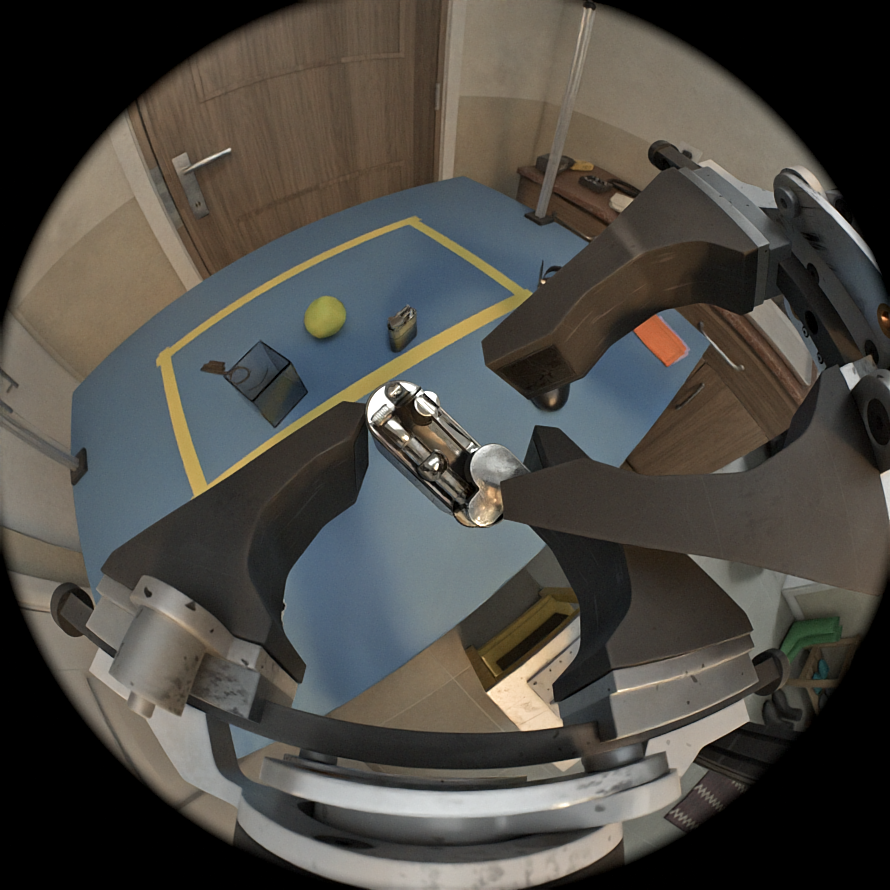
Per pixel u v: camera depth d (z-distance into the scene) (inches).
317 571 14.08
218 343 19.66
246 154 20.42
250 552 2.02
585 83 25.15
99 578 11.69
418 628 13.31
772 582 41.33
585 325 3.06
